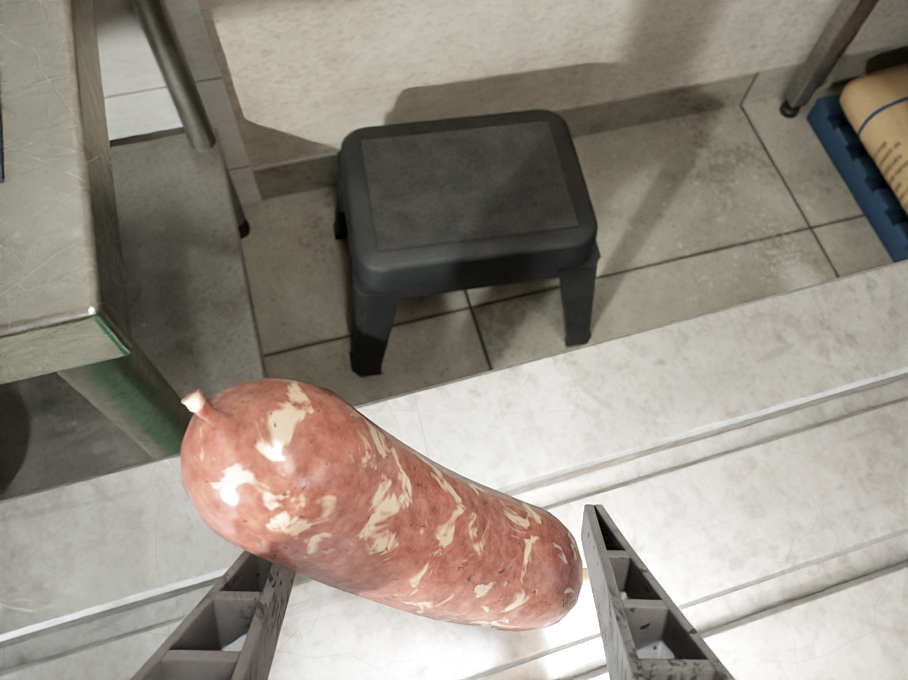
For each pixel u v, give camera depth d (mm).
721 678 122
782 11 1305
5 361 285
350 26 1071
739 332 268
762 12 1293
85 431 911
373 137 1085
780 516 240
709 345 265
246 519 115
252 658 124
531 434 247
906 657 224
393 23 1088
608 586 142
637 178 1418
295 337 1237
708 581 230
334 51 1103
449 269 1016
